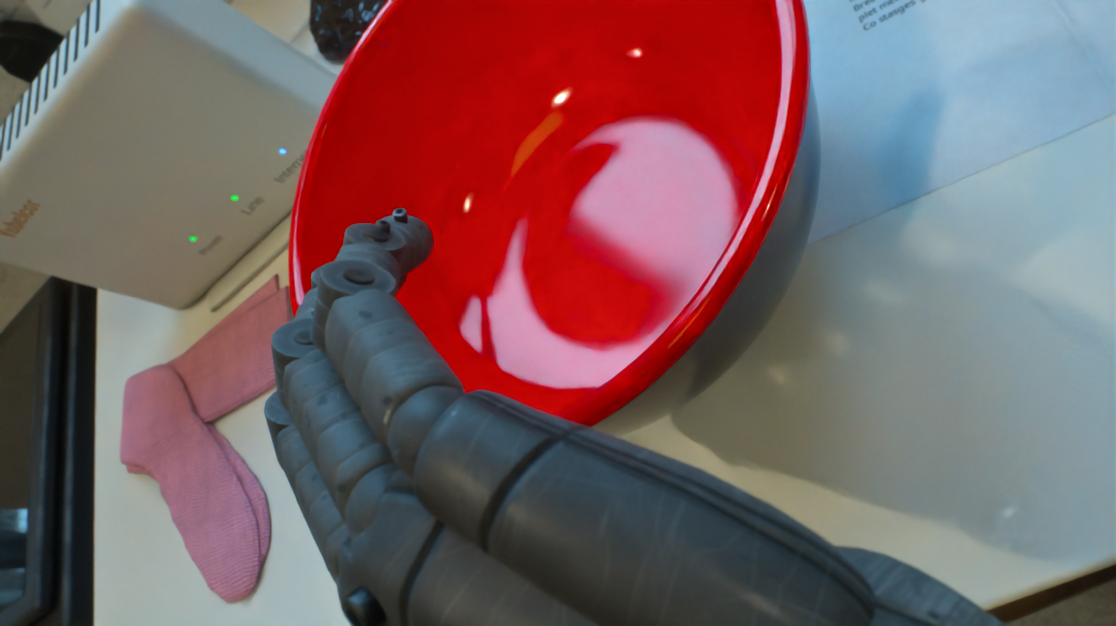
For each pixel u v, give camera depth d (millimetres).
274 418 131
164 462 453
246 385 424
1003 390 207
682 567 72
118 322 562
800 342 246
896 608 72
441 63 300
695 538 73
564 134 314
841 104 259
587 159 306
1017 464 200
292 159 406
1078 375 197
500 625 80
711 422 257
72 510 563
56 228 395
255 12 563
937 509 209
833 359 238
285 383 117
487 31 296
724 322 182
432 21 285
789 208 182
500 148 324
